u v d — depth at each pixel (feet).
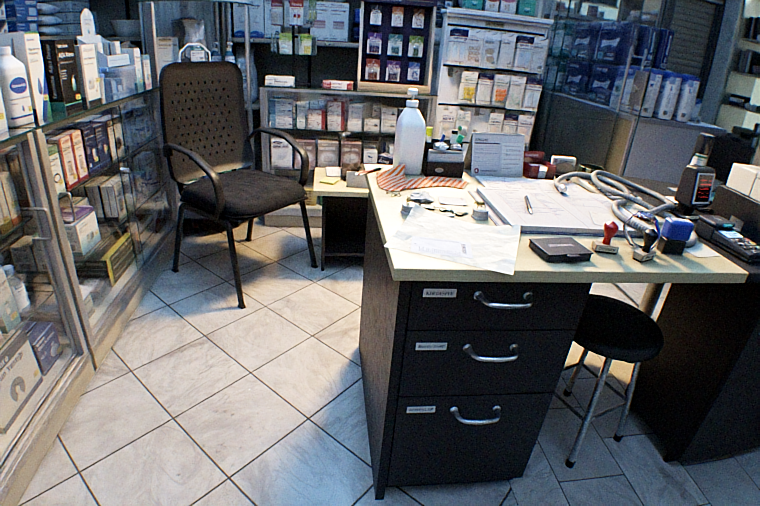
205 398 4.860
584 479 4.161
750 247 3.168
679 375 4.237
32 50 3.838
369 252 4.734
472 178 4.634
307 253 8.286
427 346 3.117
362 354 5.334
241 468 4.090
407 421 3.450
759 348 3.504
